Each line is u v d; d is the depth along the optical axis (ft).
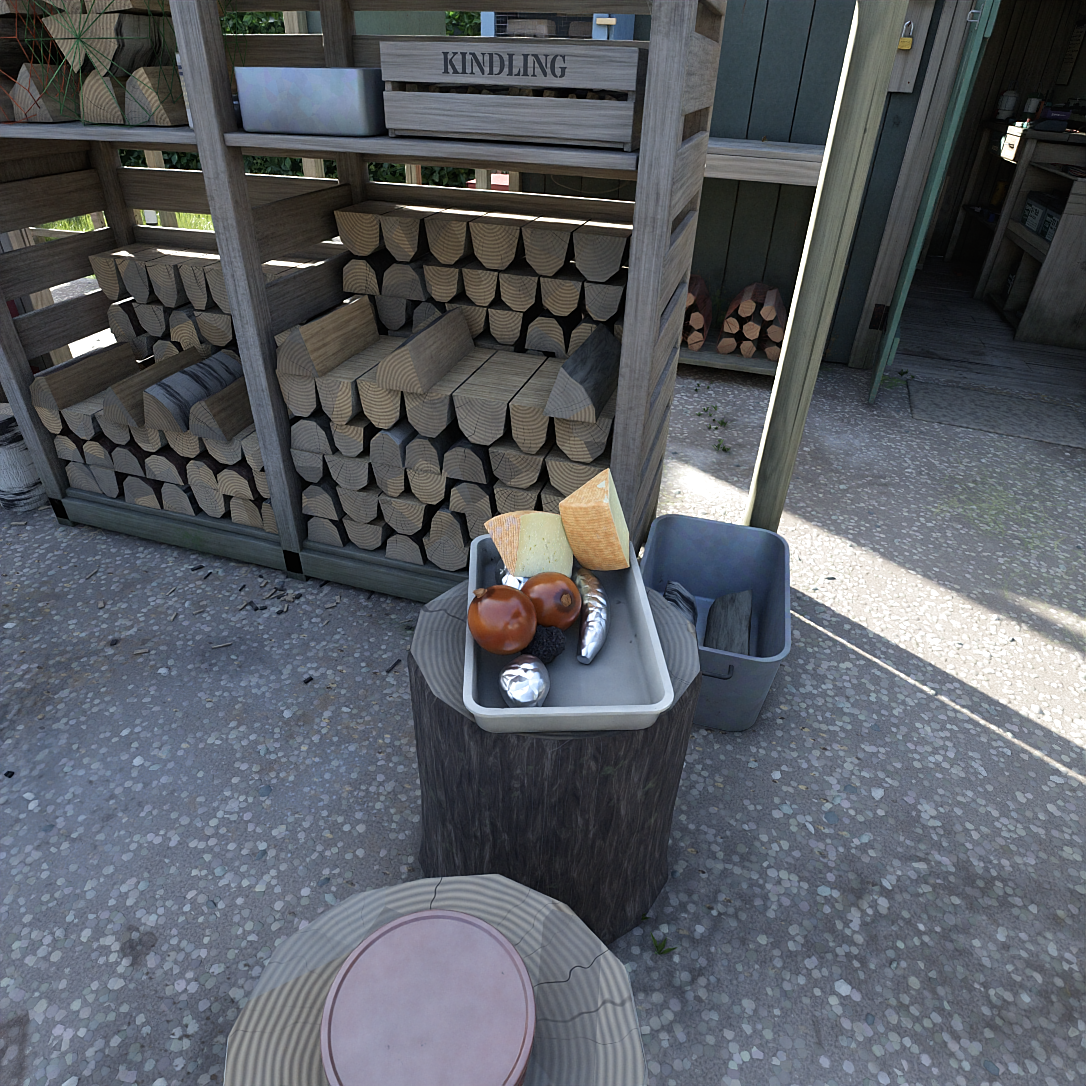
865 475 6.885
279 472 4.698
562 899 2.873
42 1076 2.611
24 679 4.317
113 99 3.867
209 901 3.214
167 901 3.213
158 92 3.759
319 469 4.667
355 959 1.609
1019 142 11.453
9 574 5.177
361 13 9.552
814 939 3.169
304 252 5.366
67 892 3.222
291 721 4.131
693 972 3.039
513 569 2.673
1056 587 5.455
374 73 3.402
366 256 4.817
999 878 3.428
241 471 4.931
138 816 3.571
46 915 3.127
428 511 4.684
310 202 4.474
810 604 5.191
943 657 4.755
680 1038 2.822
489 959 1.624
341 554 5.018
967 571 5.598
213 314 5.299
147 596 5.025
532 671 2.369
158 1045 2.726
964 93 6.404
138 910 3.171
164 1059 2.687
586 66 3.052
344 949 1.842
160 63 3.653
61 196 5.148
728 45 7.928
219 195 3.734
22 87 3.946
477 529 4.550
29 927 3.078
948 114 7.124
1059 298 10.241
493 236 4.384
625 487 3.987
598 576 3.055
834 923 3.232
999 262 12.213
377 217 4.532
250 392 4.402
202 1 3.261
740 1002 2.941
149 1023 2.789
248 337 4.181
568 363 3.790
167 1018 2.809
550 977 1.802
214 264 5.174
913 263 7.299
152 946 3.043
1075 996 2.966
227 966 2.990
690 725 2.753
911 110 7.753
